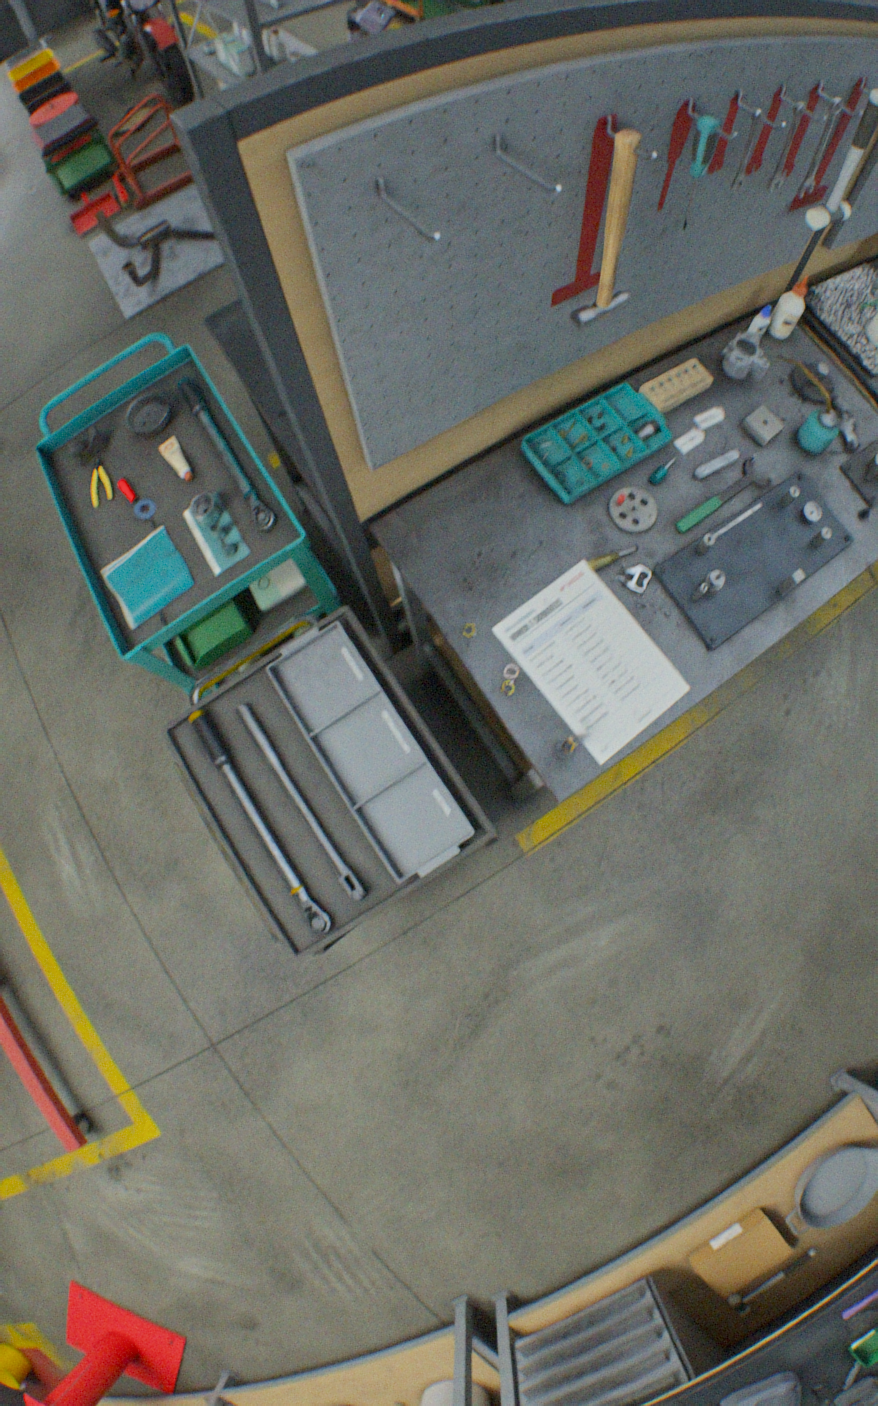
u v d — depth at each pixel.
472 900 1.949
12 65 2.767
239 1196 1.705
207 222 2.596
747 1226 1.460
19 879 1.943
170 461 1.379
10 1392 1.150
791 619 1.206
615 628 1.201
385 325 0.781
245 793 1.187
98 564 1.338
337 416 0.926
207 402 1.428
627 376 1.353
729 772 2.031
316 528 2.221
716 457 1.284
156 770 2.036
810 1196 1.518
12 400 2.388
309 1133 1.770
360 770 1.213
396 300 0.750
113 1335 1.452
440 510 1.255
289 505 2.242
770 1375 0.809
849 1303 0.855
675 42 0.559
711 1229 1.511
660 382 1.284
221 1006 1.865
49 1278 1.545
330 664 1.258
